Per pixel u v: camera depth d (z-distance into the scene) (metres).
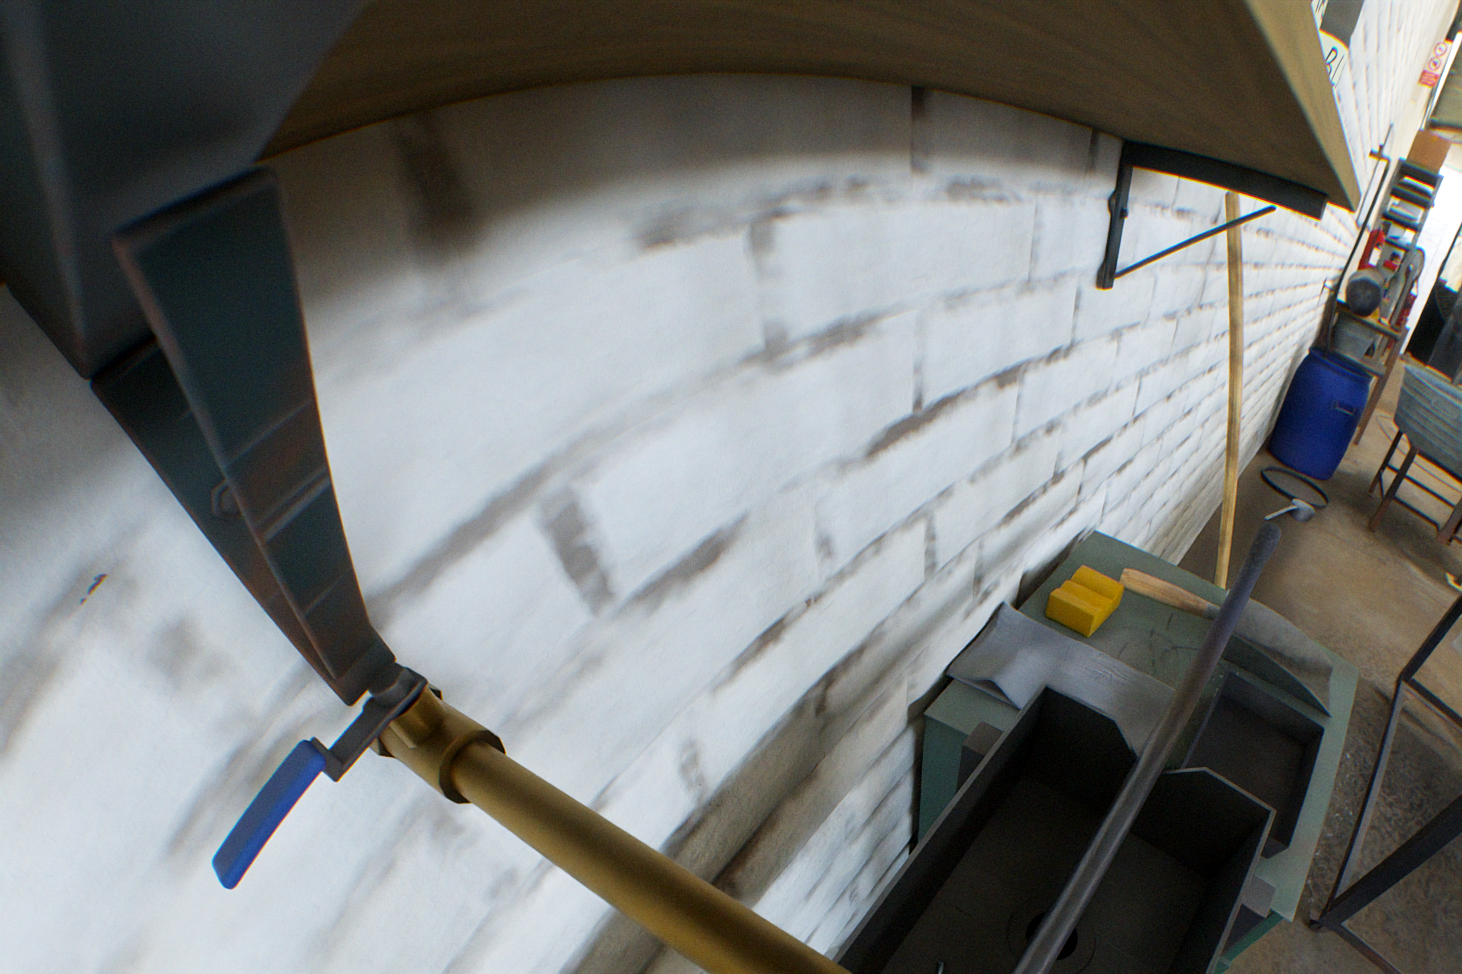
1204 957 0.348
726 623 0.324
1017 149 0.176
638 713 0.309
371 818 0.201
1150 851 0.467
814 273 0.188
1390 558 1.929
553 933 0.346
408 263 0.075
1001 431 0.424
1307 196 0.179
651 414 0.199
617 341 0.155
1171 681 0.635
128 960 0.121
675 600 0.285
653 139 0.085
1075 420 0.521
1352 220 1.142
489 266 0.095
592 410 0.172
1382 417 2.841
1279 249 0.653
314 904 0.193
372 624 0.161
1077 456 0.580
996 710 0.616
